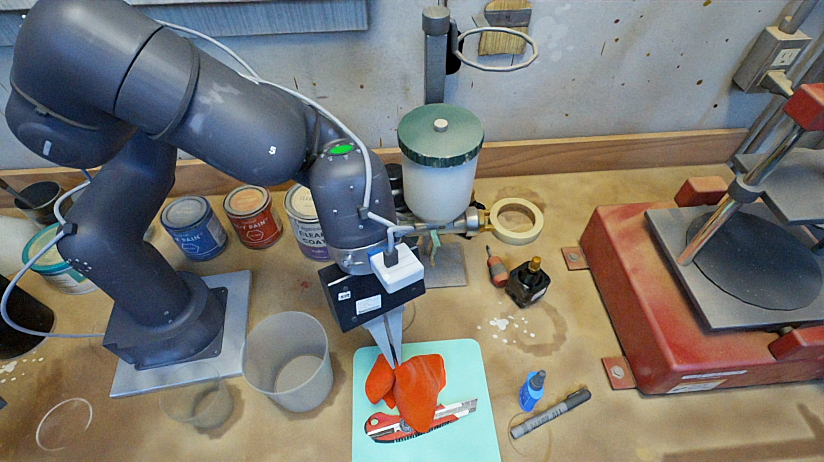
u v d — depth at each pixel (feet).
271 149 1.095
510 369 2.186
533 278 2.245
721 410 2.057
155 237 2.734
